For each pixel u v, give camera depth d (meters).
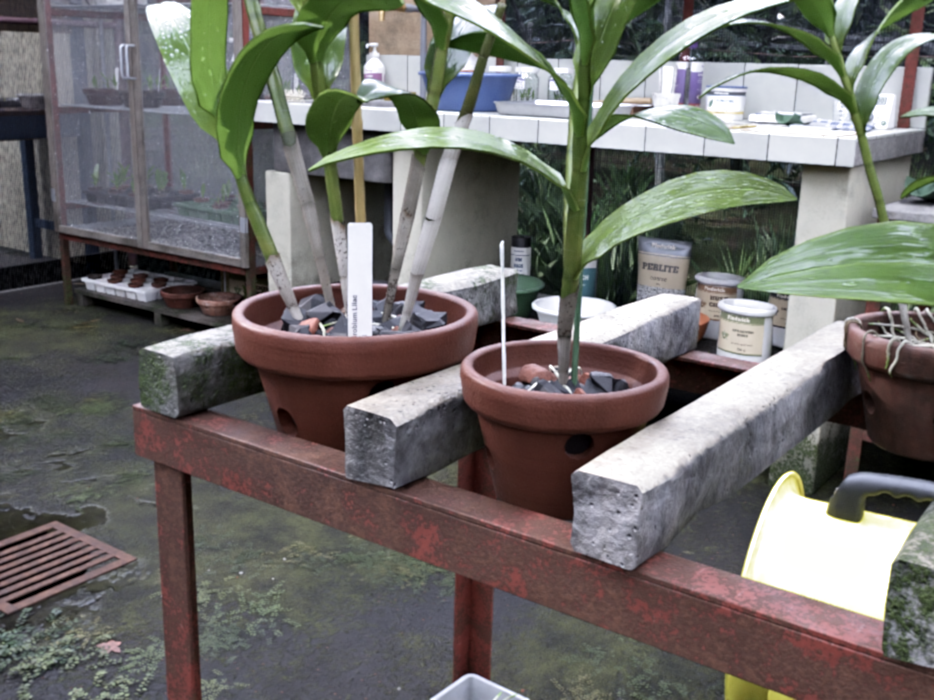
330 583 2.023
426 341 0.692
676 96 2.790
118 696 1.649
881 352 0.729
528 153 0.564
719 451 0.601
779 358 0.765
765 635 0.507
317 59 0.681
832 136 2.253
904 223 0.359
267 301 0.790
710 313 2.899
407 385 0.678
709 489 0.603
